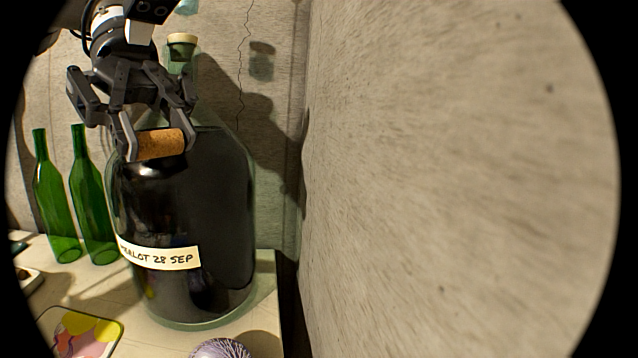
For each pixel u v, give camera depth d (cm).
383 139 12.9
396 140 11.5
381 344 11.8
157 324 27.5
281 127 46.0
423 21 8.3
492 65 5.3
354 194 17.5
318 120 30.7
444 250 7.8
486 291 5.6
